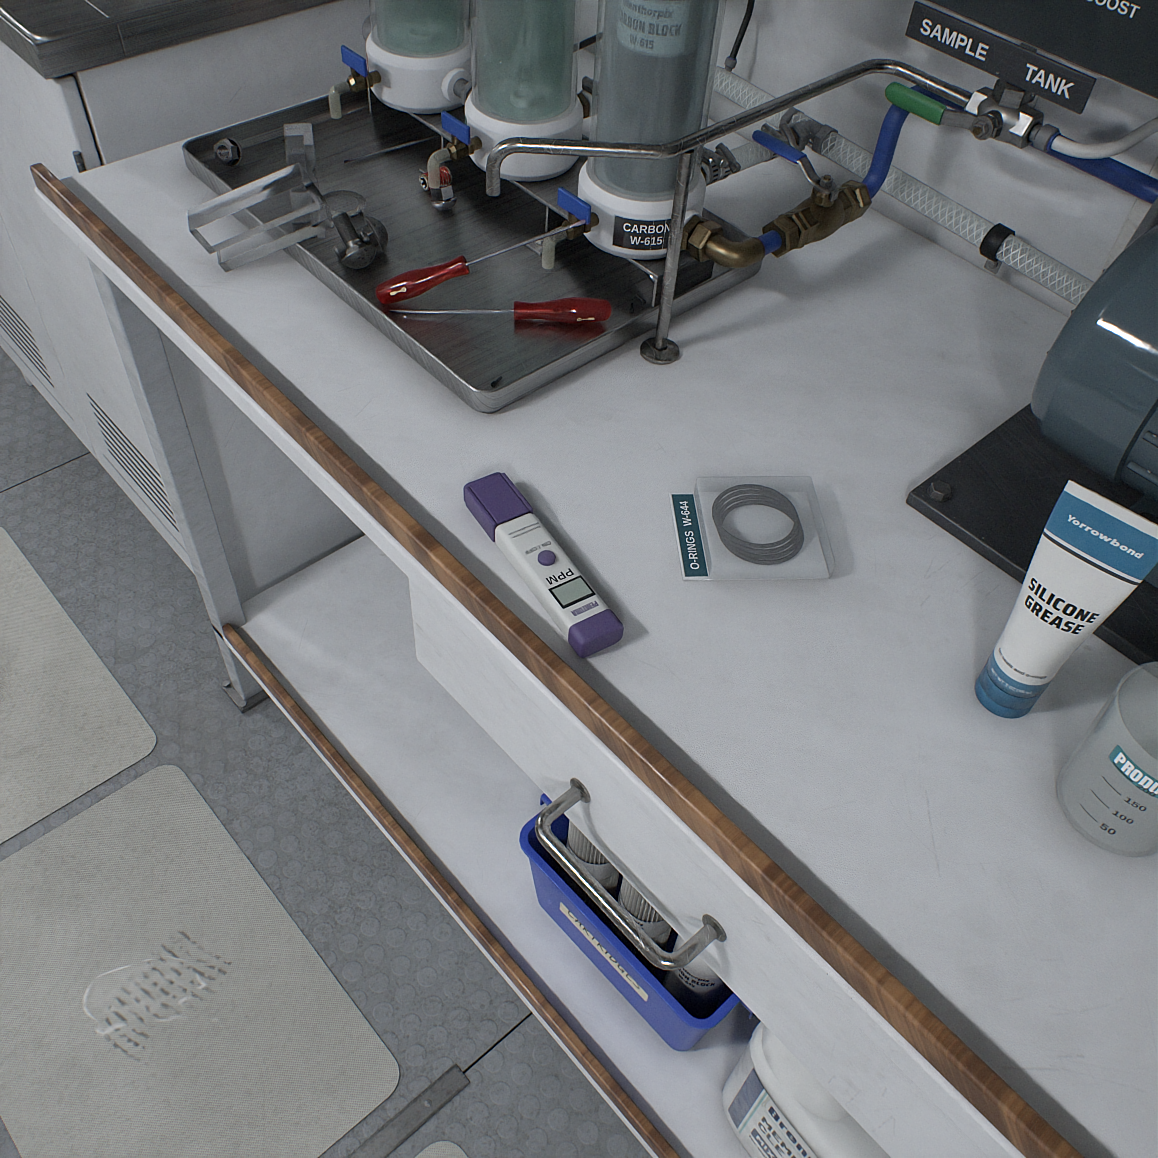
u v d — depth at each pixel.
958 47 0.721
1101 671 0.670
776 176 1.040
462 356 0.829
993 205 0.922
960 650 0.675
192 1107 1.206
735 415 0.808
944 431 0.810
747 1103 0.999
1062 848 0.590
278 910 1.358
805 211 0.859
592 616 0.653
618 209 0.838
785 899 0.540
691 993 1.064
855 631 0.680
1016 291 0.936
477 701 0.758
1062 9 0.660
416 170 1.002
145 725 1.520
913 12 0.733
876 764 0.618
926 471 0.780
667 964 0.618
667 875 0.653
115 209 0.940
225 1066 1.236
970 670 0.665
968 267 0.956
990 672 0.632
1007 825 0.597
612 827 0.682
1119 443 0.662
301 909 1.362
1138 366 0.635
